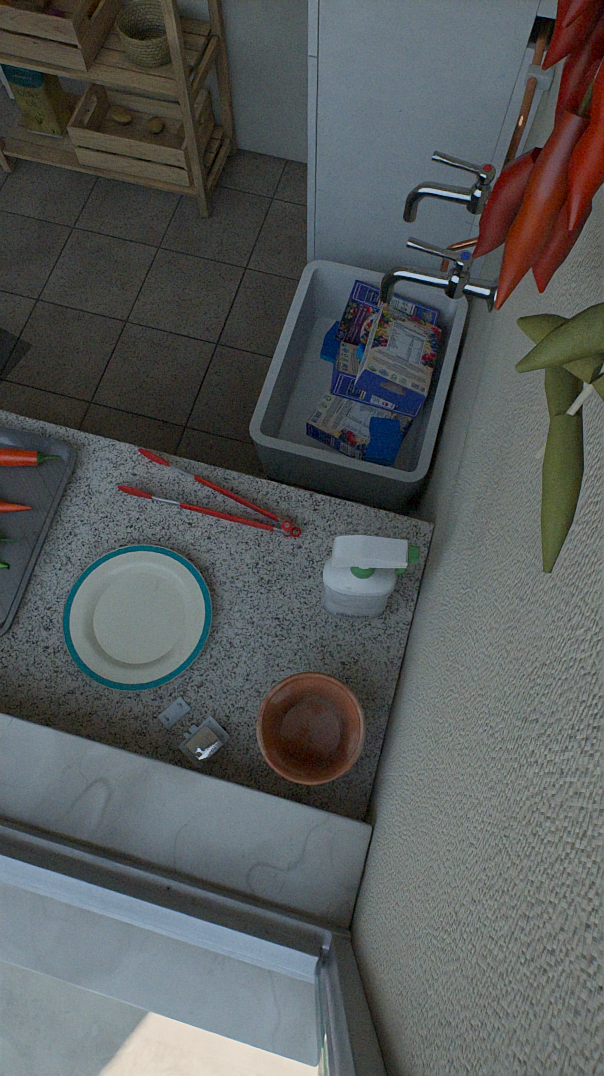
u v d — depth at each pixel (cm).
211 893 73.3
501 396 69.5
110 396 208.4
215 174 227.7
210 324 217.0
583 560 29.8
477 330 124.3
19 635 97.7
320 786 91.2
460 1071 28.1
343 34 118.8
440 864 41.4
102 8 191.5
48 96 216.9
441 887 39.6
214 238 228.1
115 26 199.6
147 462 106.6
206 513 102.3
